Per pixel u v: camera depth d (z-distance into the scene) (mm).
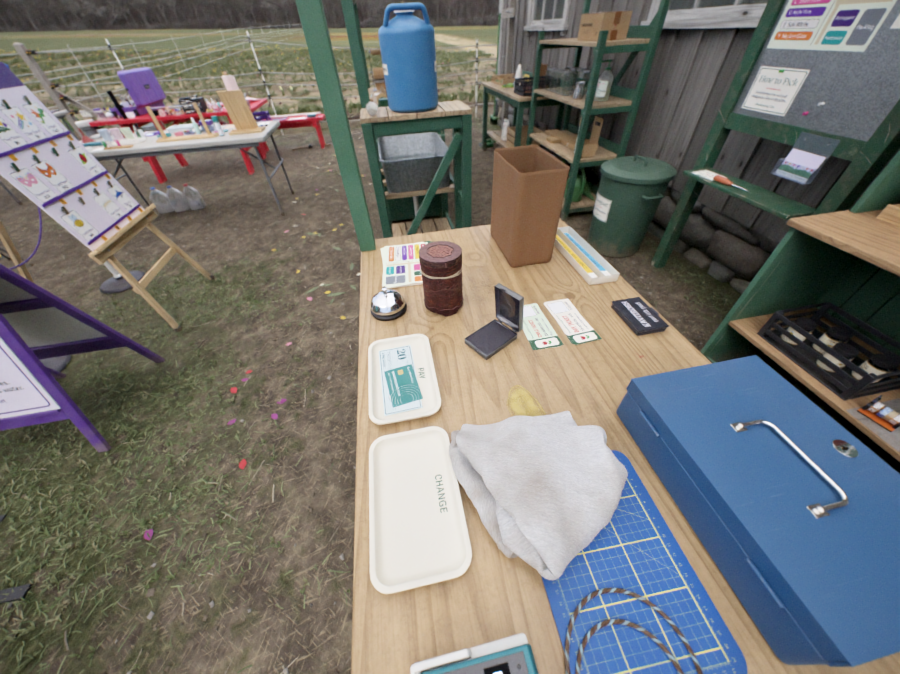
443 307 709
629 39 2308
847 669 315
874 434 1058
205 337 2057
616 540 398
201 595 1098
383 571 385
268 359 1892
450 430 521
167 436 1549
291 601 1076
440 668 304
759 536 325
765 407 430
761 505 345
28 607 1094
